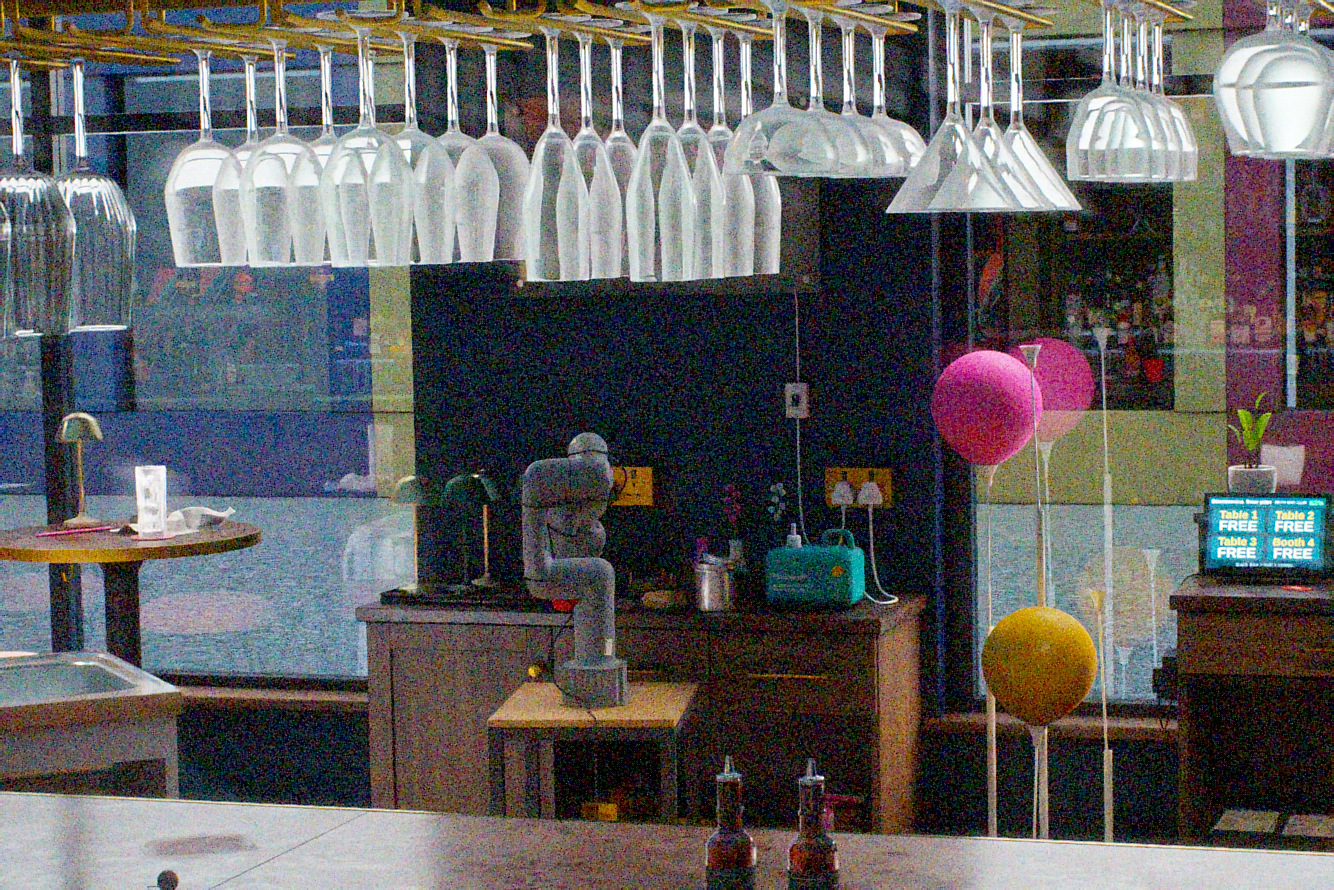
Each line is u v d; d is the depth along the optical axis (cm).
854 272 621.4
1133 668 622.7
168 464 691.4
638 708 560.0
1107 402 619.9
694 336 633.8
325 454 678.3
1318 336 604.9
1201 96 608.5
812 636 588.7
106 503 697.5
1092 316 619.4
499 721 550.8
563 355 643.7
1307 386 606.5
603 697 562.8
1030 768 618.1
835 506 622.4
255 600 687.1
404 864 275.9
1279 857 270.7
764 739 633.0
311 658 683.7
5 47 246.0
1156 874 264.9
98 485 697.7
